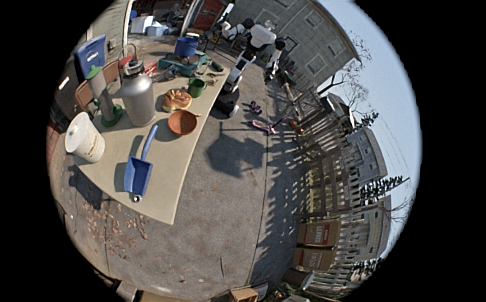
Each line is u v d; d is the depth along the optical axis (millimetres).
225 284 540
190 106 495
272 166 1609
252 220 1099
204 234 817
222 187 1127
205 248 743
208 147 1246
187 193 933
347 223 810
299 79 3567
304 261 808
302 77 3389
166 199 296
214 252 753
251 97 2163
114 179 213
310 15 1690
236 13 2856
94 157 157
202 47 2454
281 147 1924
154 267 375
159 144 358
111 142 244
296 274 673
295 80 3814
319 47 3288
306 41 3364
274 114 2324
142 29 1313
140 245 447
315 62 4373
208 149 1236
